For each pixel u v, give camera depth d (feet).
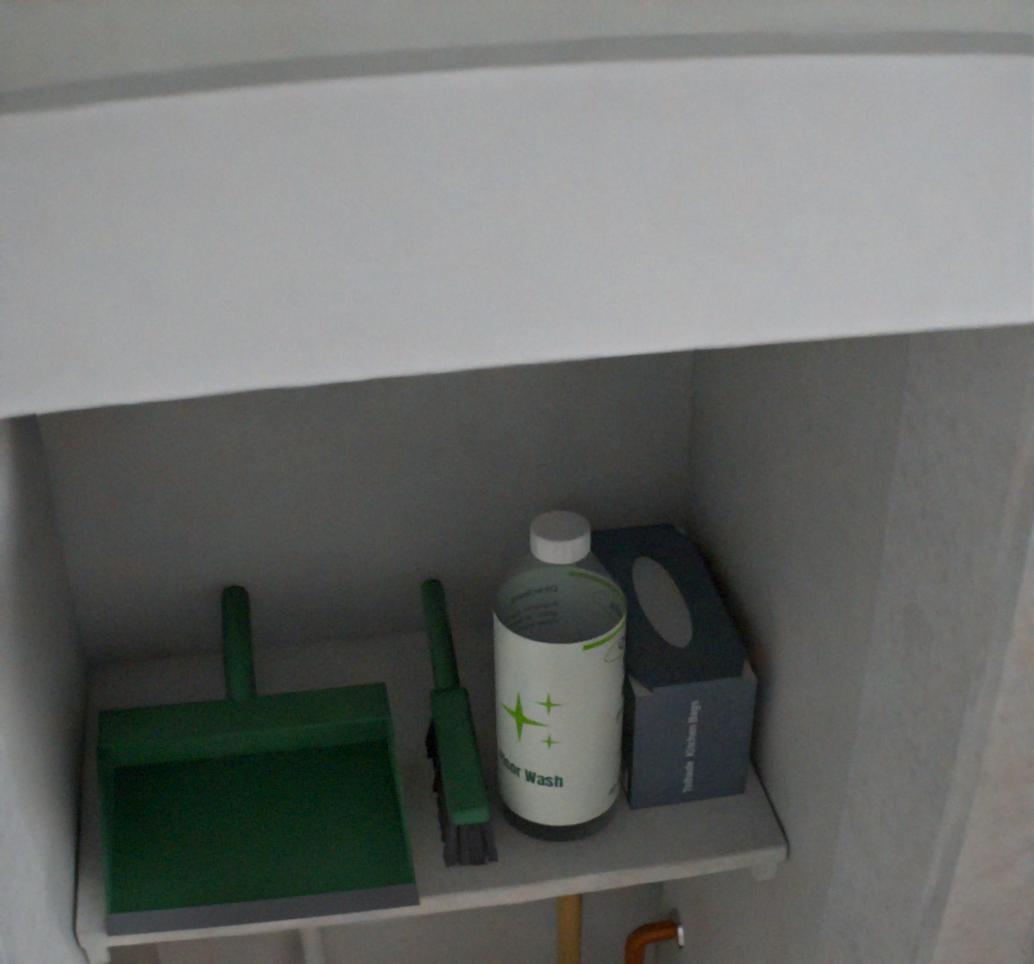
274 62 1.664
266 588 4.366
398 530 4.341
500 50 1.681
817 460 3.300
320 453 4.168
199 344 1.769
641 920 5.391
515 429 4.236
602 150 1.730
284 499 4.223
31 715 3.397
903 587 2.625
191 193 1.671
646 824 3.816
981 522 2.283
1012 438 2.148
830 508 3.249
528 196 1.745
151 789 3.923
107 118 1.568
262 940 5.122
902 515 2.599
